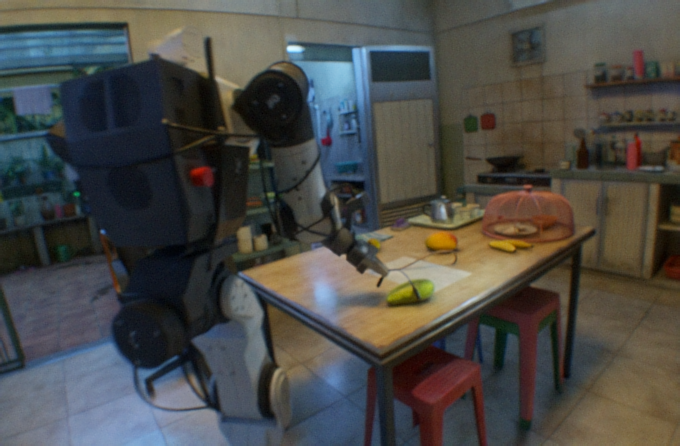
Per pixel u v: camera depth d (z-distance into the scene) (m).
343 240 1.053
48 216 4.807
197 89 0.635
